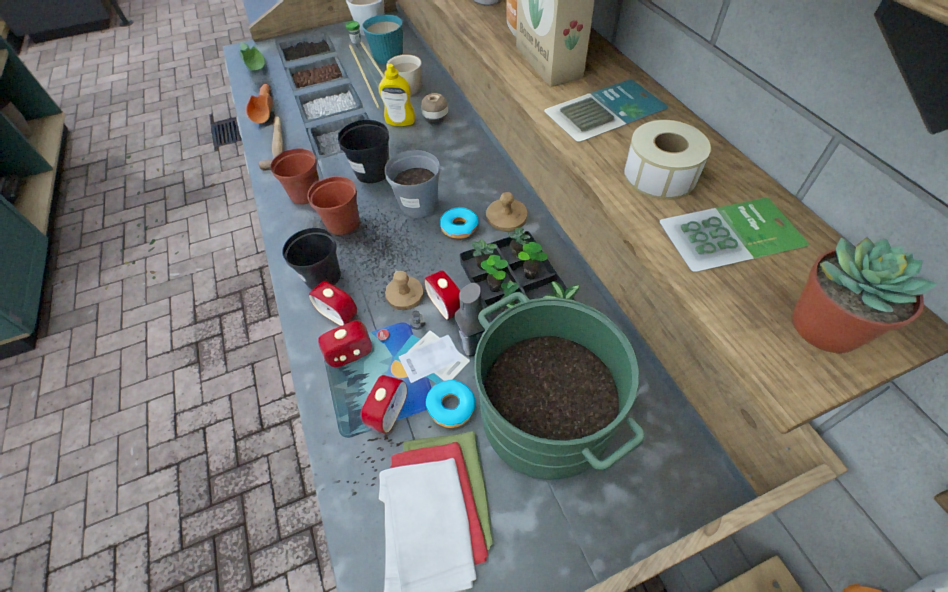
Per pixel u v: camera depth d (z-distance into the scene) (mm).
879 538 691
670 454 928
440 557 824
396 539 838
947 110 423
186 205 2688
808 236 584
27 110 2980
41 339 2186
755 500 653
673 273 557
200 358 2100
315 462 941
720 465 913
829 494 752
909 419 589
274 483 1778
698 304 531
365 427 977
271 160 1450
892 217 529
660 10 741
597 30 903
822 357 488
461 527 842
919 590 600
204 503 1746
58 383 2050
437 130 1558
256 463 1824
